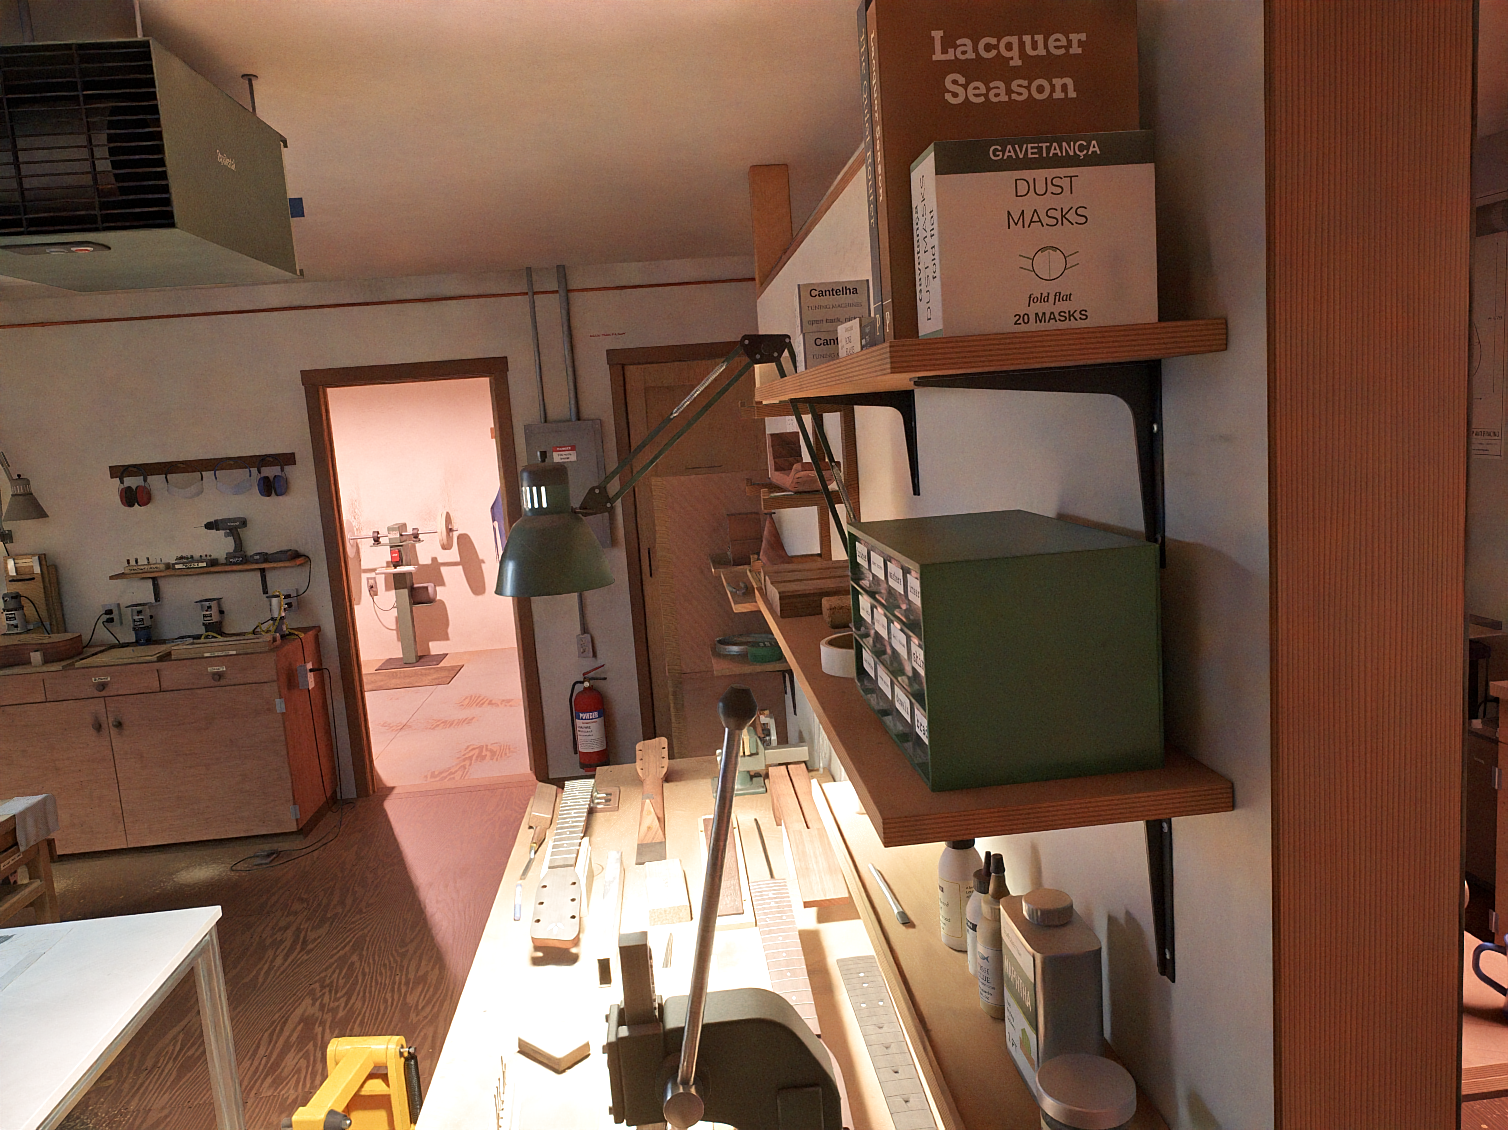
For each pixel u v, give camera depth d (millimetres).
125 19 1903
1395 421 608
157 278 2206
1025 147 625
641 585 5438
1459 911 657
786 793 2170
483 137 2831
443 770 5782
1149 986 829
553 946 1806
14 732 4661
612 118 2742
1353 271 595
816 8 2091
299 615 5307
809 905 1802
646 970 967
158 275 2170
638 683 5485
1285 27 574
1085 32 681
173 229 1740
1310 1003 650
